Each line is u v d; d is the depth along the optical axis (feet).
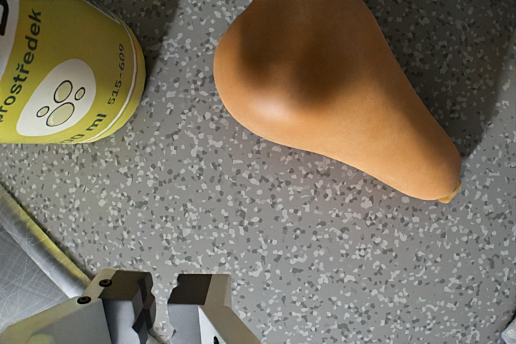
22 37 0.295
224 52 0.404
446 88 0.551
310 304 0.593
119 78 0.494
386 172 0.464
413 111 0.430
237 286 0.605
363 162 0.456
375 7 0.555
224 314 0.269
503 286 0.557
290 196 0.587
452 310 0.569
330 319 0.591
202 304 0.283
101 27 0.440
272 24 0.364
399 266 0.574
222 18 0.582
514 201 0.548
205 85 0.591
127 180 0.614
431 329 0.574
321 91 0.375
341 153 0.447
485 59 0.540
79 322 0.264
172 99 0.598
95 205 0.624
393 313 0.580
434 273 0.569
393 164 0.449
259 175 0.590
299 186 0.584
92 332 0.276
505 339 0.545
